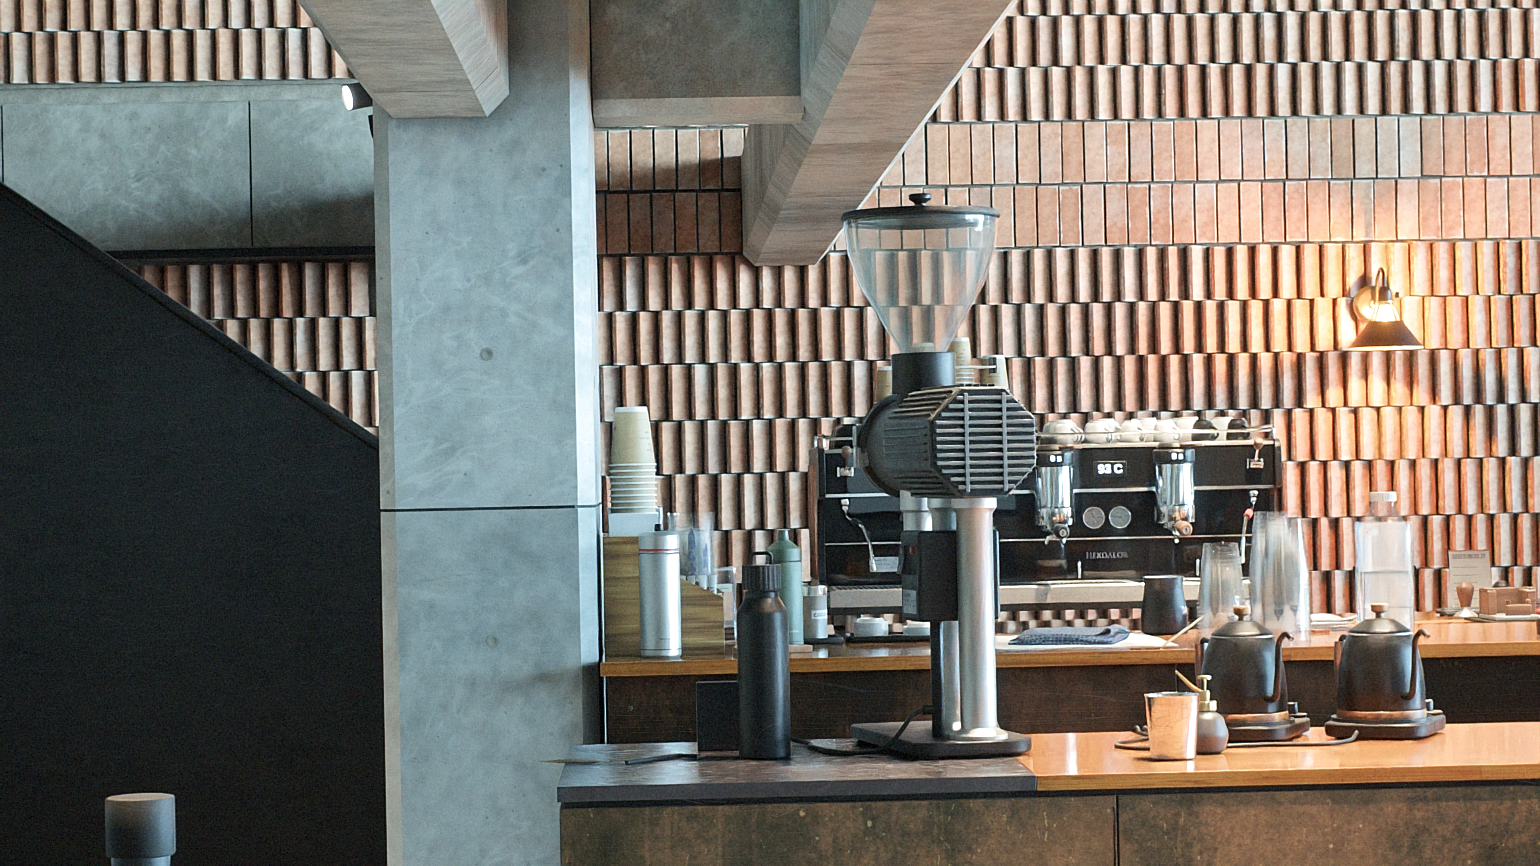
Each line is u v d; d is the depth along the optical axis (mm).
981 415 4214
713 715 4417
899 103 5810
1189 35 10421
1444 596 10368
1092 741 4448
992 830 3990
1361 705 4392
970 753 4217
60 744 7958
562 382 5634
